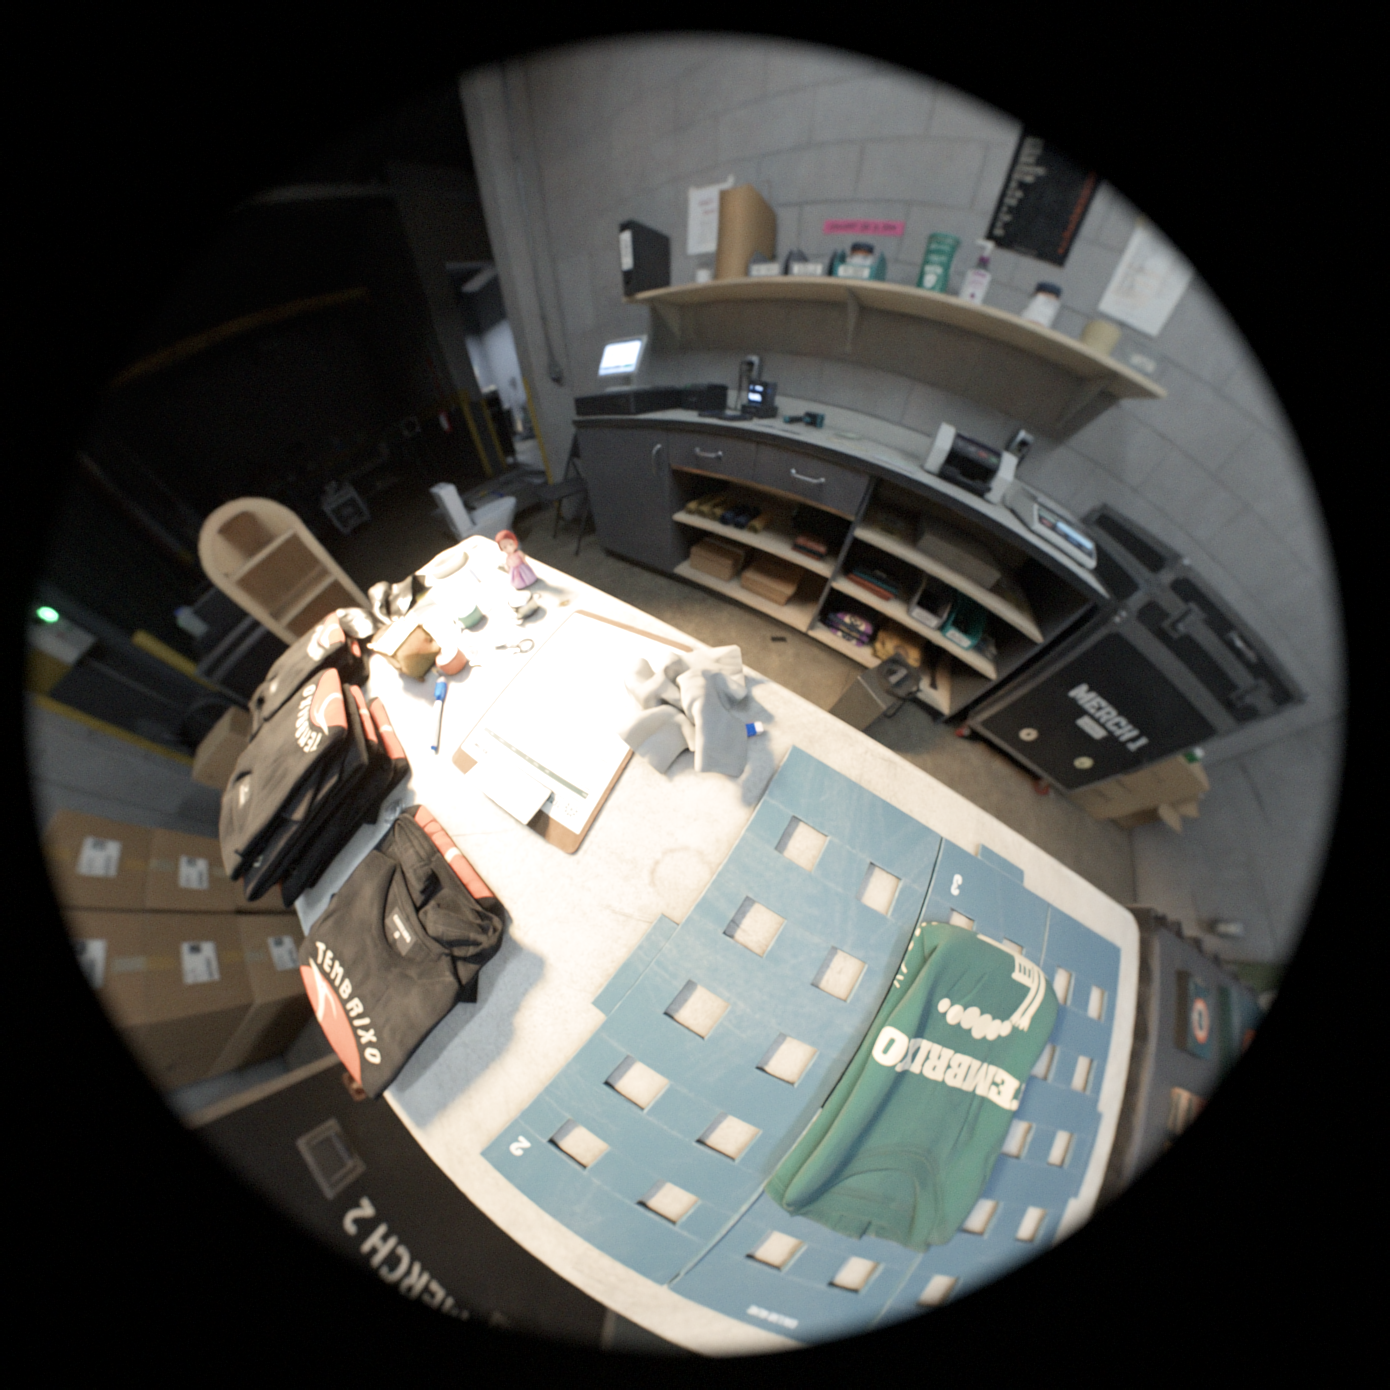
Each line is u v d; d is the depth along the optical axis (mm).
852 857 256
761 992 189
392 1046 104
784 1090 132
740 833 283
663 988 193
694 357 986
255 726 232
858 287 393
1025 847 238
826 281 412
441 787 296
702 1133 113
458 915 192
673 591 1620
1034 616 667
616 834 281
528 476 2421
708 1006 189
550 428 1516
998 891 210
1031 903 192
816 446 683
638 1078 146
